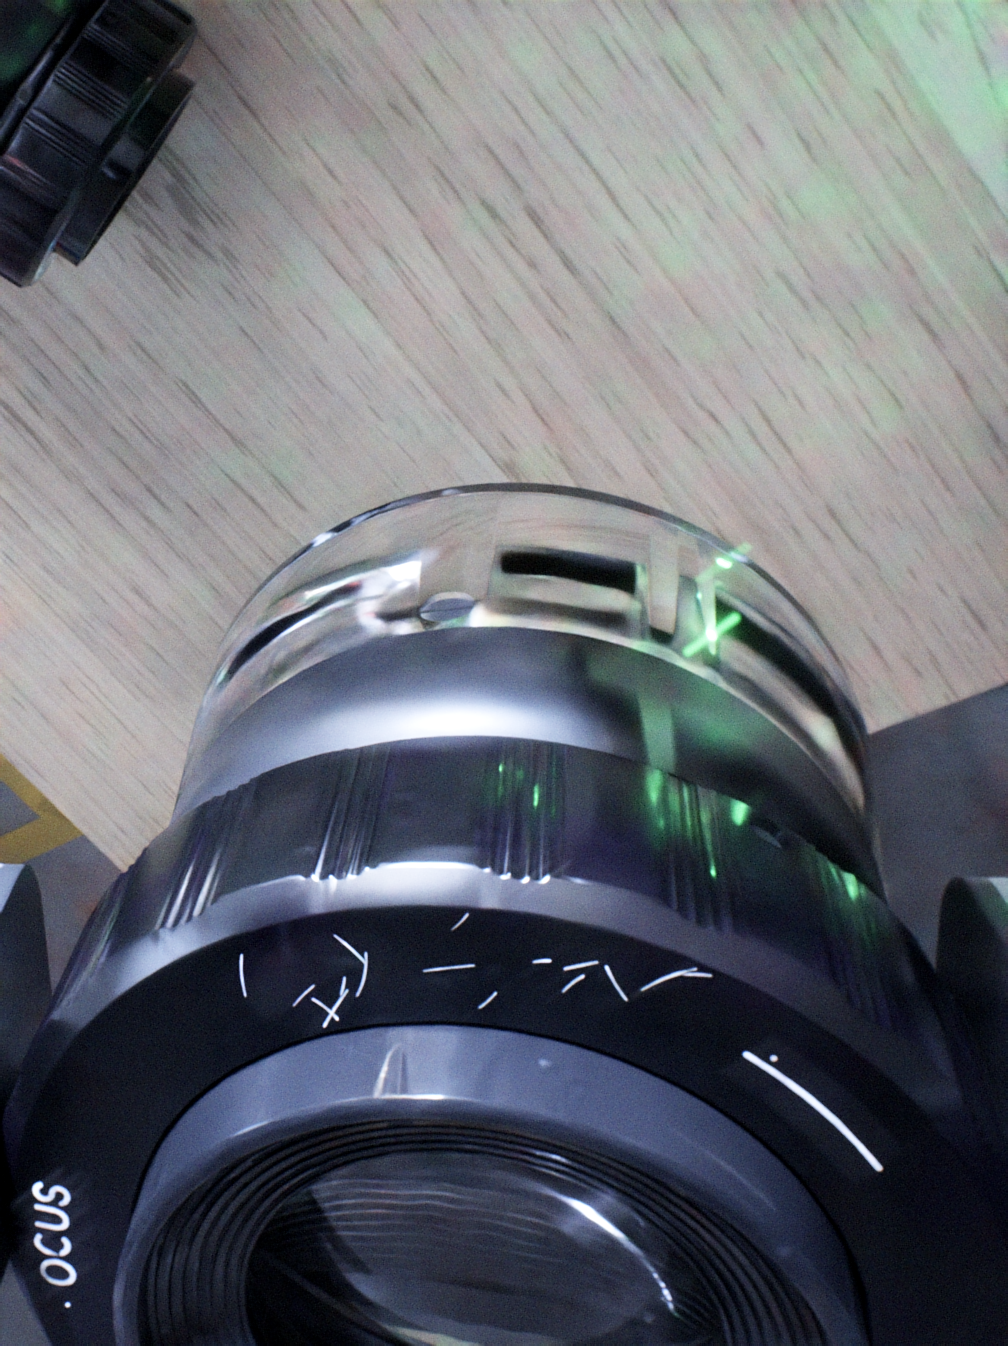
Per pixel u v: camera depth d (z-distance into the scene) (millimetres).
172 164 329
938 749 1443
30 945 112
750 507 338
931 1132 79
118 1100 92
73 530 394
